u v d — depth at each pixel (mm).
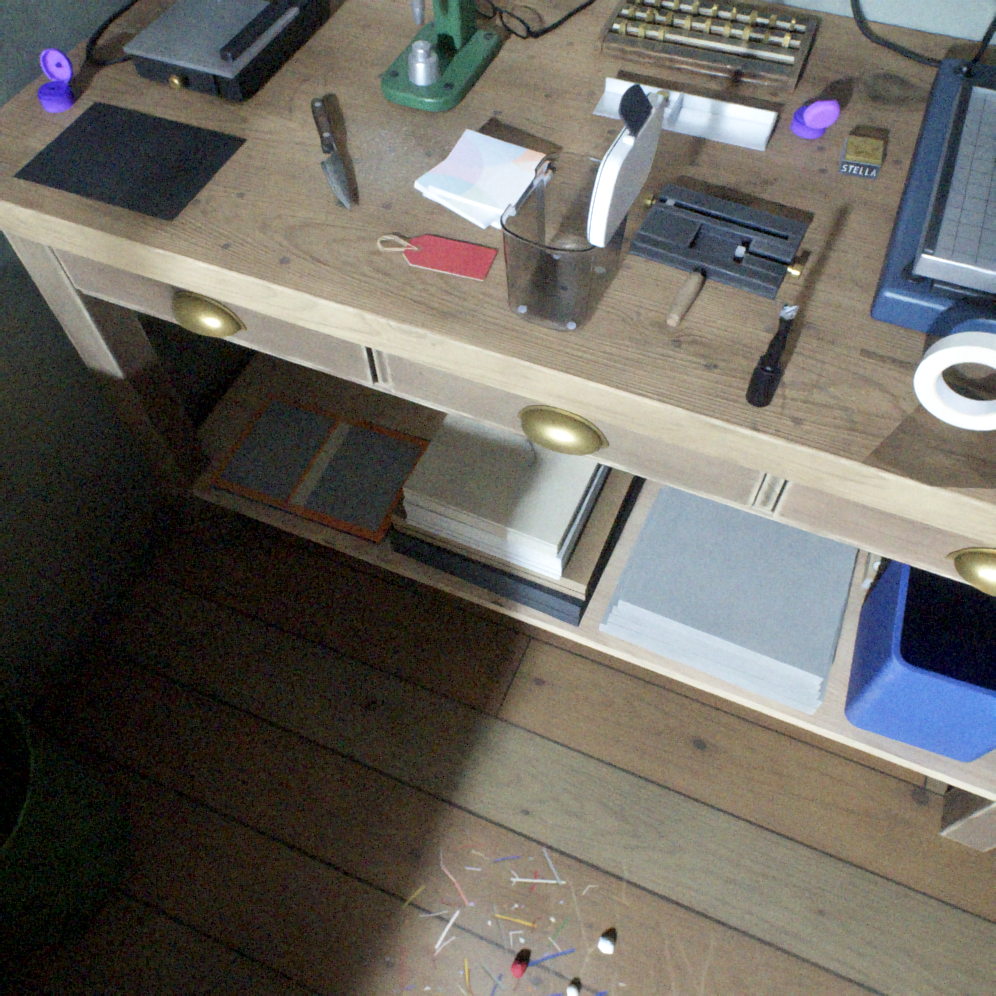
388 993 1264
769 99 1012
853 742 1243
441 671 1533
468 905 1326
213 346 1629
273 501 1469
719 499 925
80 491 1418
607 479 1349
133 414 1336
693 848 1364
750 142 965
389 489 1478
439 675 1529
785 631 1199
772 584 1239
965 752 1186
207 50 1010
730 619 1211
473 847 1371
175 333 1513
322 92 1037
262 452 1526
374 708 1499
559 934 1302
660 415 777
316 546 1678
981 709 1071
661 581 1245
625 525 1443
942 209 779
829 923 1303
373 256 879
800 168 942
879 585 1256
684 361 794
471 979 1272
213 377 1661
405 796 1416
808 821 1383
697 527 1293
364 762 1448
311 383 1626
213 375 1659
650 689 1508
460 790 1420
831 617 1209
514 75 1049
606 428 893
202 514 1561
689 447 796
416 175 948
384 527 1437
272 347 1028
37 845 1091
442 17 1024
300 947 1299
